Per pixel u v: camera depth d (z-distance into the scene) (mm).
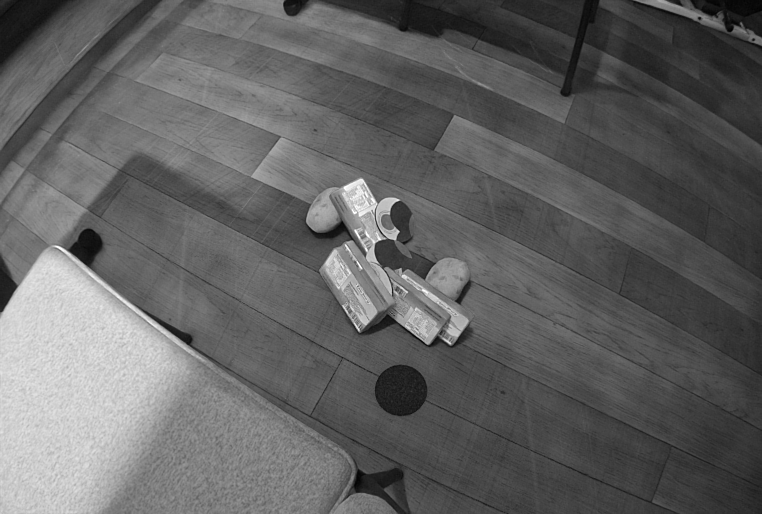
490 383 836
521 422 809
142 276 910
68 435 360
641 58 1173
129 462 355
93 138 1049
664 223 962
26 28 841
